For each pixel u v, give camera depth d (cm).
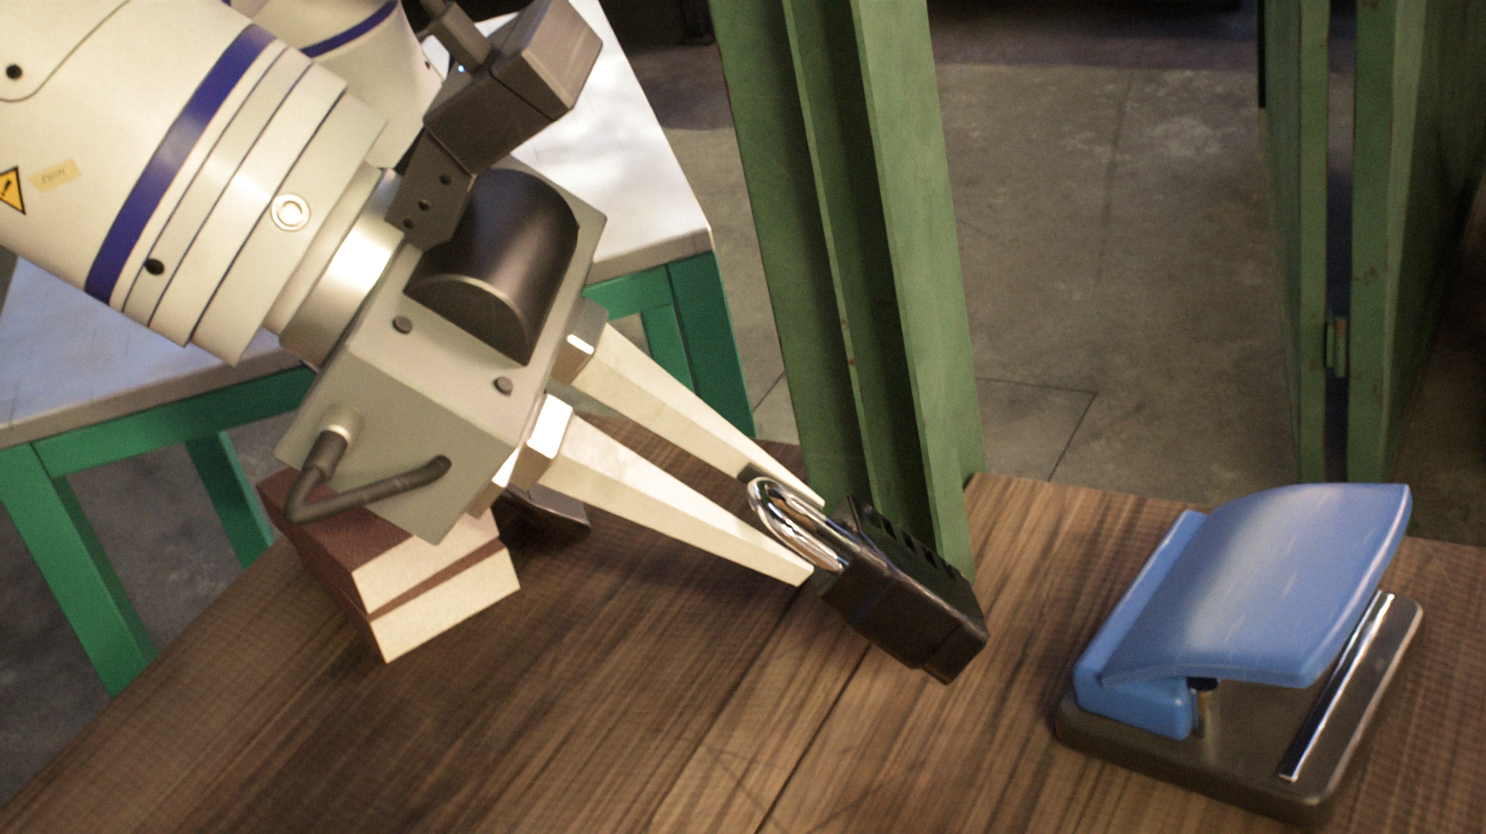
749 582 74.5
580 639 73.5
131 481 277.9
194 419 98.4
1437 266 241.0
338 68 104.8
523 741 69.0
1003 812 61.3
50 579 101.6
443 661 74.0
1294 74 208.1
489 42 48.4
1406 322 219.4
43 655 243.4
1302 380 200.6
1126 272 273.5
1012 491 76.3
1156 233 281.7
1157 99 321.9
